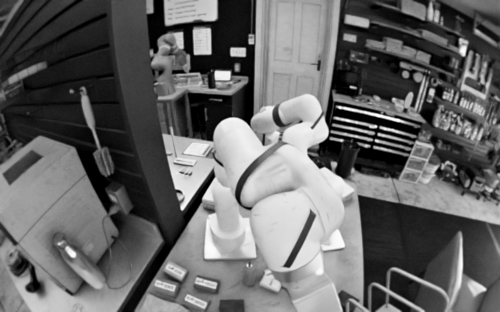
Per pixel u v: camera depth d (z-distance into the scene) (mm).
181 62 2575
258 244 246
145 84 498
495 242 1346
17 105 737
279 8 2278
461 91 1834
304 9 2199
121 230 777
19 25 380
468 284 752
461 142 2184
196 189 1019
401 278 1366
